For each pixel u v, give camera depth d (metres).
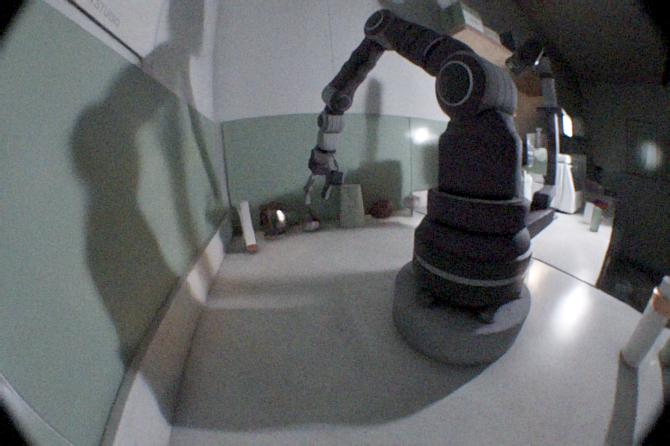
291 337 0.217
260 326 0.233
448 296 0.164
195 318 0.224
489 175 0.140
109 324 0.086
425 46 0.165
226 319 0.242
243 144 0.529
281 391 0.148
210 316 0.245
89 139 0.081
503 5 0.628
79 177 0.075
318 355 0.191
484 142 0.135
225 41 0.426
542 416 0.064
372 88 0.591
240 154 0.533
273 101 0.523
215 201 0.468
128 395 0.066
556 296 0.190
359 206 0.577
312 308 0.267
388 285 0.305
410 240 0.462
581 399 0.051
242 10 0.403
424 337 0.170
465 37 0.464
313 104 0.557
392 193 0.699
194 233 0.312
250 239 0.433
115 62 0.087
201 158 0.380
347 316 0.248
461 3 0.411
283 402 0.136
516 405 0.088
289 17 0.453
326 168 0.429
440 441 0.086
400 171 0.687
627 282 0.700
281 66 0.499
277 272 0.365
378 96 0.603
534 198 0.211
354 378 0.161
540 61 0.217
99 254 0.094
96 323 0.073
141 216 0.162
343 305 0.270
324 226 0.604
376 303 0.268
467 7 0.423
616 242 1.142
